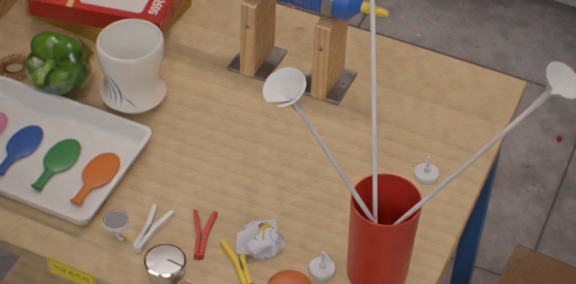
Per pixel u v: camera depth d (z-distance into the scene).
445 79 1.706
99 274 1.438
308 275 1.451
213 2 1.806
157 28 1.589
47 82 1.599
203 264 1.457
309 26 1.775
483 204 1.842
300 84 1.129
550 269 1.832
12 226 1.484
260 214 1.516
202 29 1.761
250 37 1.641
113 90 1.596
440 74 1.713
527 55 2.980
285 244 1.481
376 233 1.350
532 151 2.746
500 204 2.628
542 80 2.917
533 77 2.924
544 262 1.841
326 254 1.432
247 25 1.627
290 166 1.576
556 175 2.695
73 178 1.543
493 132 1.635
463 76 1.712
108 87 1.602
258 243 1.447
